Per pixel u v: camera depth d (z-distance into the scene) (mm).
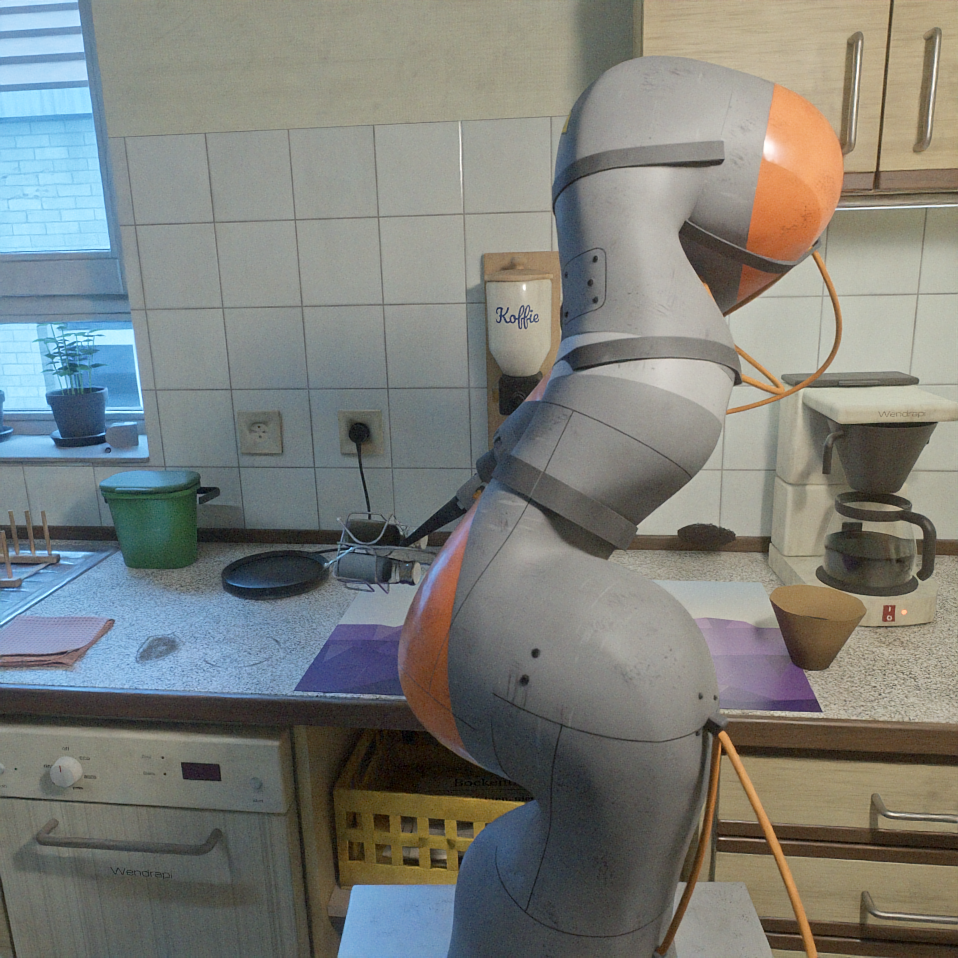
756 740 1051
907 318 1466
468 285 1547
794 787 1084
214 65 1506
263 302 1603
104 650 1276
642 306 626
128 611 1412
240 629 1333
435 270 1548
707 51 1116
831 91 1110
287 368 1630
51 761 1205
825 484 1407
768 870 1119
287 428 1661
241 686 1159
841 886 1111
